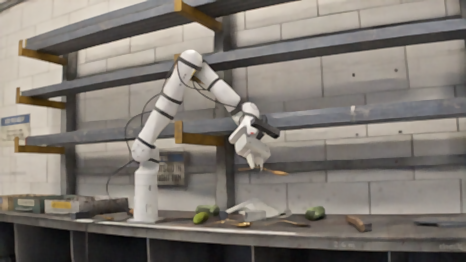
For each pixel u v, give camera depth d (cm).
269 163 213.1
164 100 172.7
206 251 199.8
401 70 189.1
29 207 212.7
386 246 122.5
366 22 197.9
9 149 318.7
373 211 190.7
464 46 176.7
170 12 206.5
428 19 182.1
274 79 217.9
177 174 237.3
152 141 174.1
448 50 179.9
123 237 213.7
